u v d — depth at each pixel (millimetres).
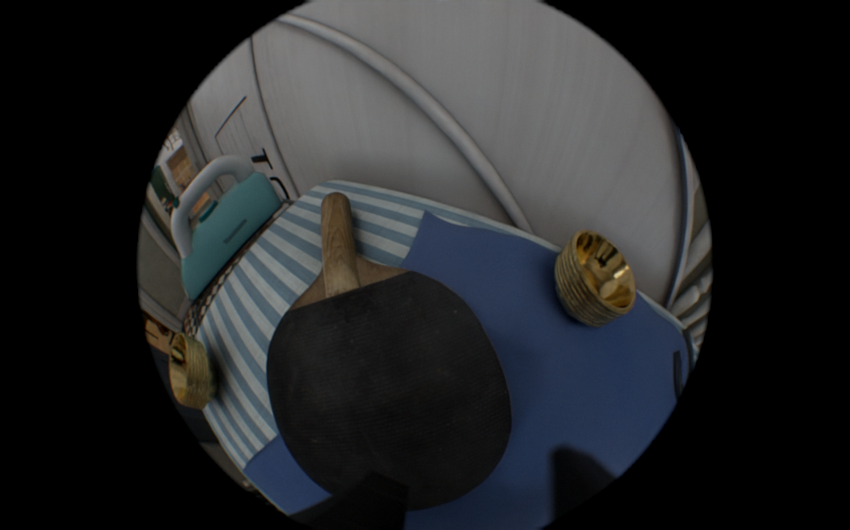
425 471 58
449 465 60
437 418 77
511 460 64
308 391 81
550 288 134
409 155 198
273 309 126
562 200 152
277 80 133
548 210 170
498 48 69
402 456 64
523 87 91
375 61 103
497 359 93
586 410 73
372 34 79
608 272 103
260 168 384
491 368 91
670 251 84
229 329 109
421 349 98
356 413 77
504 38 58
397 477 55
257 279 142
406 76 116
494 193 181
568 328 113
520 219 189
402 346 99
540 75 74
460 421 75
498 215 210
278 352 92
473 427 73
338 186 225
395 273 126
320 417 73
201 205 2566
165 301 538
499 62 80
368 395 83
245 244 185
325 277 118
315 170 289
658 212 79
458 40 74
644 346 86
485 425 73
